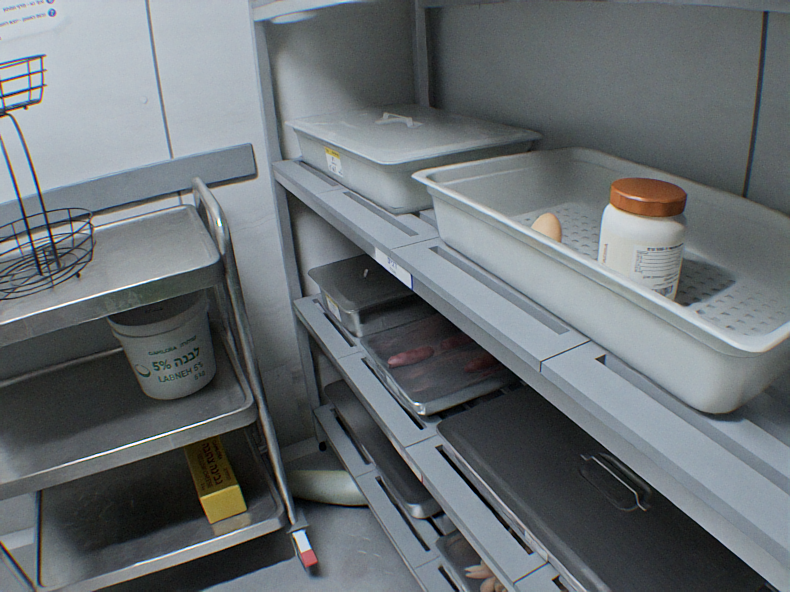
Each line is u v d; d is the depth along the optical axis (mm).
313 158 1166
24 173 1057
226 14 1135
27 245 1095
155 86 1129
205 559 1368
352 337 1285
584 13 911
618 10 840
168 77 1135
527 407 922
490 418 904
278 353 1572
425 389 1095
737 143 724
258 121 1279
